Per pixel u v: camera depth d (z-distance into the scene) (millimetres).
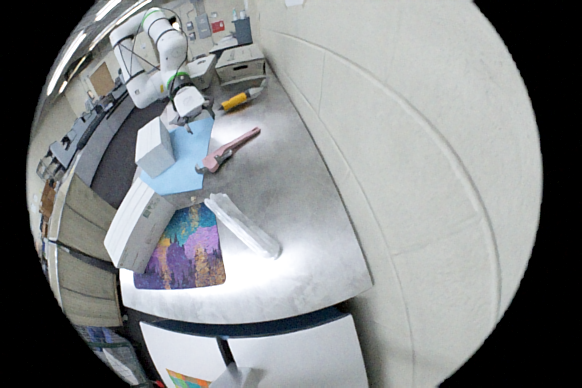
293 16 338
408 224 181
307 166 458
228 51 1010
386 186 226
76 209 451
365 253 325
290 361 181
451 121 88
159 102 2751
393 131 182
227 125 589
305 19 285
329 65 287
